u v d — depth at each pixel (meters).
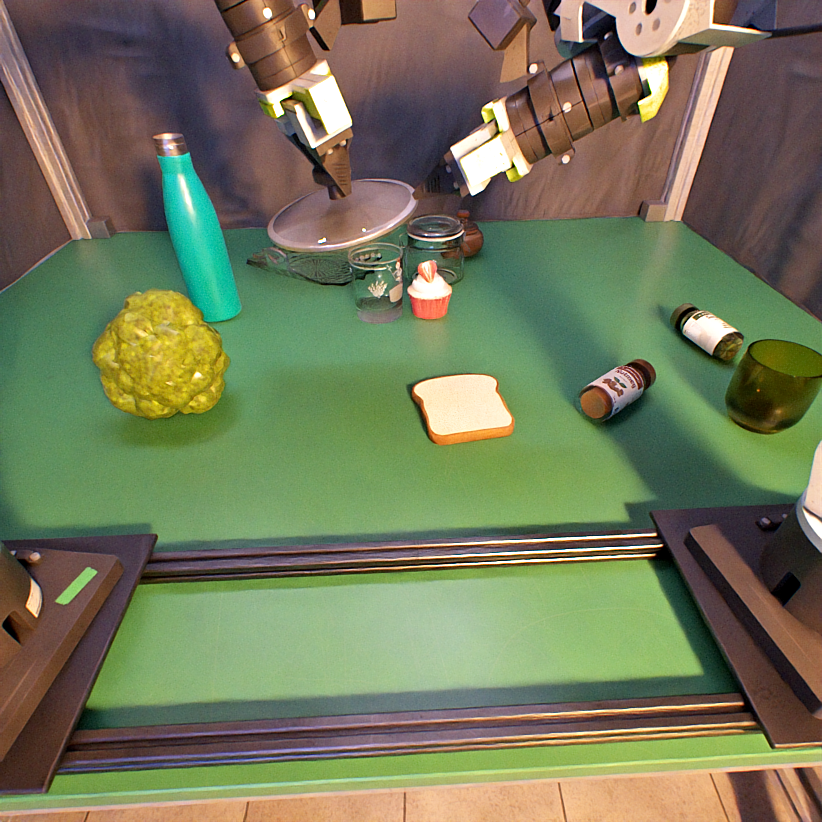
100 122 0.988
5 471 0.534
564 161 0.427
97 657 0.351
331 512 0.484
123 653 0.379
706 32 0.305
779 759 0.327
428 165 1.060
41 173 1.001
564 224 1.112
